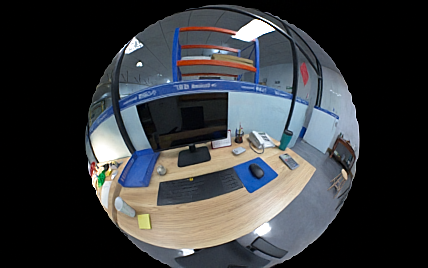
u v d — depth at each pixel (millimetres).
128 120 421
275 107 899
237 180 389
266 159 528
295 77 740
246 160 530
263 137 708
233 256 168
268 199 296
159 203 258
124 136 428
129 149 493
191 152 590
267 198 301
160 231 152
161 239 119
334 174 714
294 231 355
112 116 318
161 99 326
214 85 570
